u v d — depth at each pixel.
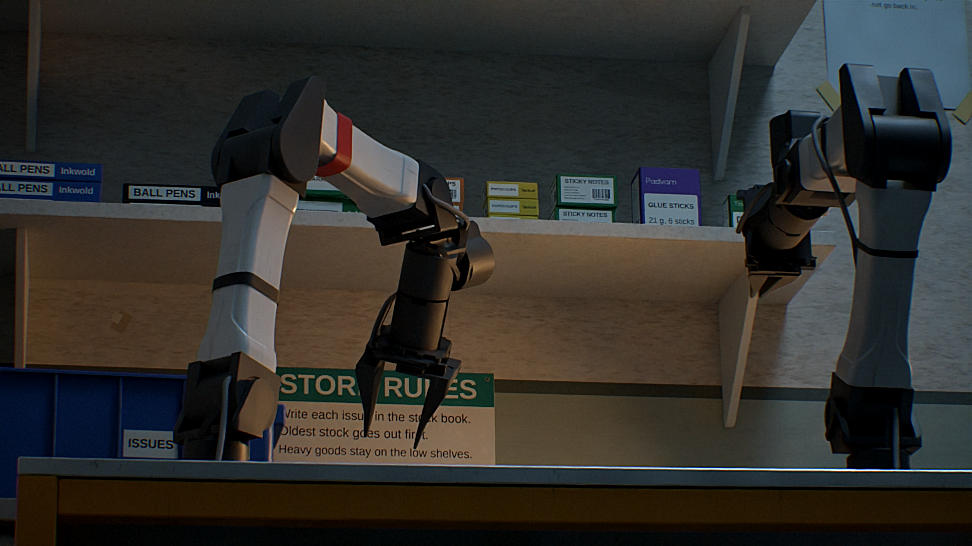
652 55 3.531
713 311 3.443
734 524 2.261
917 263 3.510
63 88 3.408
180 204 3.184
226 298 2.505
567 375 3.384
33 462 2.208
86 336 3.305
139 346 3.311
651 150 3.504
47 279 3.321
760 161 3.523
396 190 2.736
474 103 3.488
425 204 2.767
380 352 2.788
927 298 3.495
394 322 2.807
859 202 2.519
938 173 2.488
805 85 3.571
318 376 3.330
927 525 2.280
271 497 2.223
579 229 3.193
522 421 3.355
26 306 3.239
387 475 2.239
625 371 3.398
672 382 3.403
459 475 2.245
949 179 3.558
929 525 2.280
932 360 3.467
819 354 3.446
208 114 3.427
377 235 3.178
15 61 3.410
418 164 2.772
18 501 2.196
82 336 3.304
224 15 3.388
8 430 2.798
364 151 2.709
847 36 3.602
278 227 2.557
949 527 2.290
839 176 2.667
